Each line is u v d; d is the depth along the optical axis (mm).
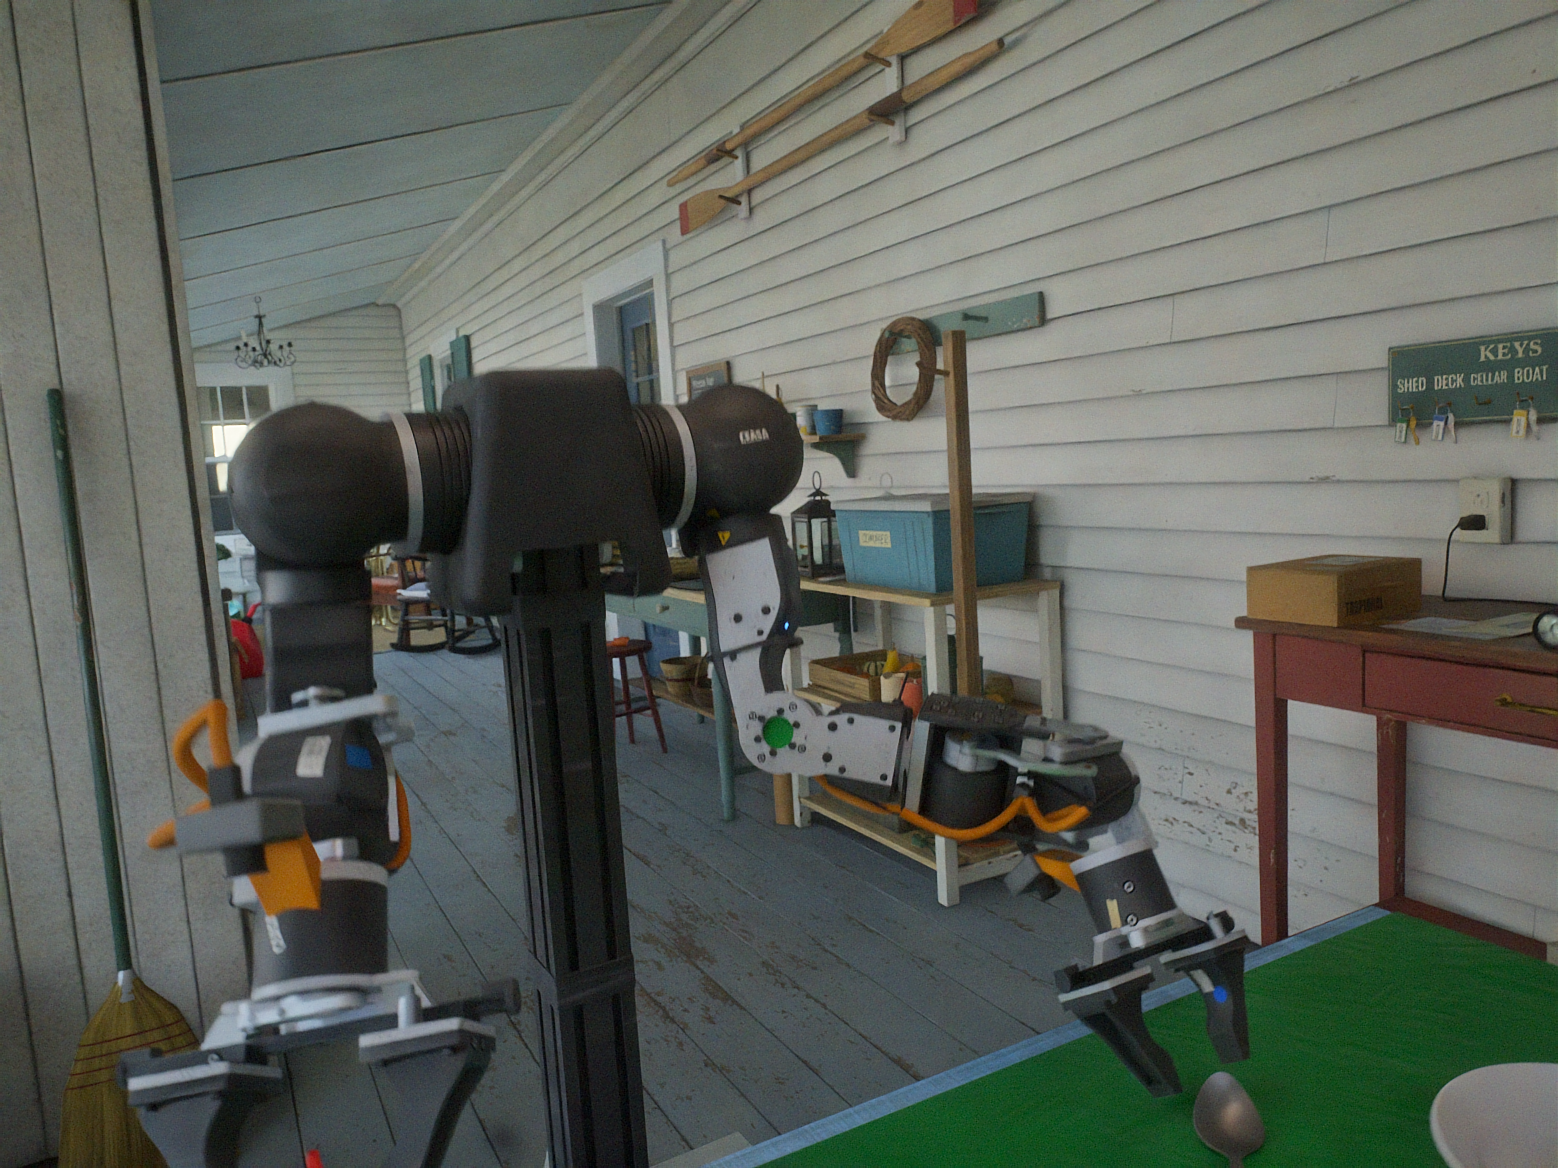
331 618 703
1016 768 789
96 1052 1879
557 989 808
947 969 2516
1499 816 2030
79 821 1990
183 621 2045
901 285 3494
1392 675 1750
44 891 1973
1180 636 2651
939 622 2781
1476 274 1963
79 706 1978
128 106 1950
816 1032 2280
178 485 2026
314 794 506
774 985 2494
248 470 669
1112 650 2841
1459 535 1996
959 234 3214
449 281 8805
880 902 2915
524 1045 2301
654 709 4539
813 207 3883
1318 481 2274
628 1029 841
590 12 3994
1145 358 2655
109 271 1954
